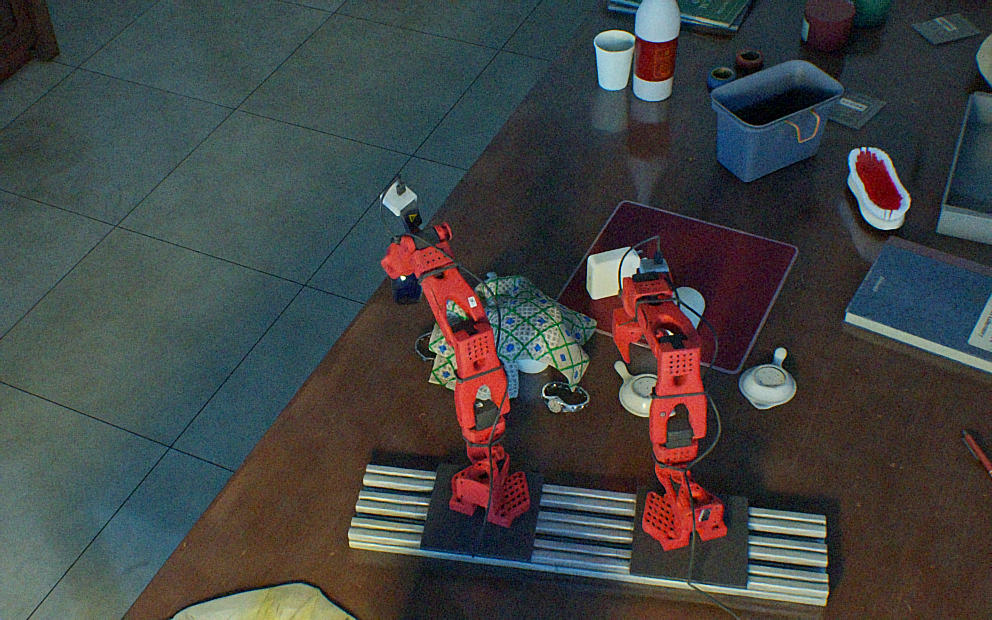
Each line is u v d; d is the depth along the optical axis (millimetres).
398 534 1788
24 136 3988
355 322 2141
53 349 3302
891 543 1767
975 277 2097
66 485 2976
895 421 1921
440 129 3888
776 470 1868
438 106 3974
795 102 2400
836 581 1728
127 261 3533
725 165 2369
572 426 1951
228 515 1868
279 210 3654
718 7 2726
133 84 4161
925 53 2605
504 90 4015
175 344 3289
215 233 3598
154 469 2995
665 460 1740
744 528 1754
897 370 1994
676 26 2437
